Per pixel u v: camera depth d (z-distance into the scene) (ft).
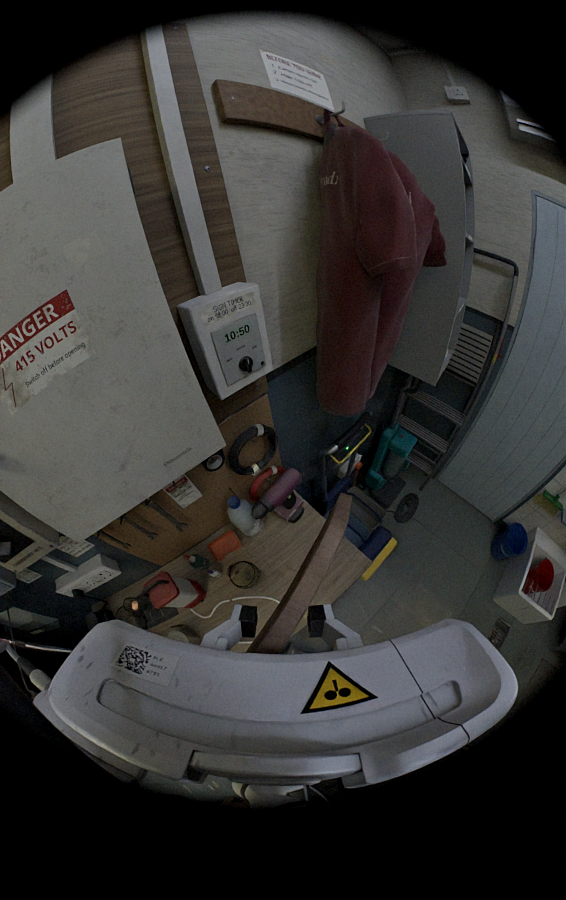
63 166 0.189
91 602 1.536
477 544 3.023
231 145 0.633
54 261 0.367
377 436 4.729
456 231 1.008
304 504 2.406
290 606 0.327
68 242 0.366
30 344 0.426
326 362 1.610
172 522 1.605
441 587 2.740
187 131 0.449
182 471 1.104
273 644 0.268
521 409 2.091
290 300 1.457
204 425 1.058
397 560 3.568
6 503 0.511
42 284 0.375
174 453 1.019
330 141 0.621
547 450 1.674
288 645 2.750
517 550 2.076
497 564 2.397
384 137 0.776
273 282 1.303
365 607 3.033
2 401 0.404
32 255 0.303
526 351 1.703
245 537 2.227
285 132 0.678
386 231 0.658
